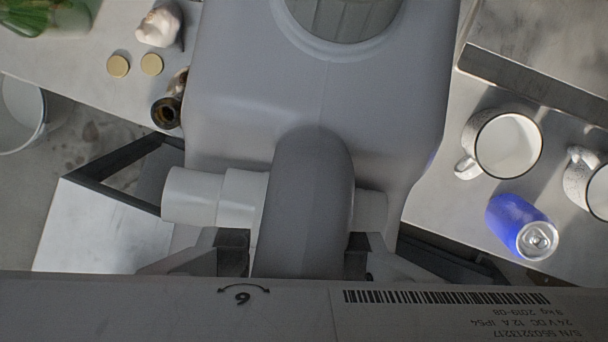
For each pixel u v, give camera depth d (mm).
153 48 714
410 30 188
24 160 1551
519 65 716
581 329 97
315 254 138
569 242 783
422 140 184
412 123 183
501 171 697
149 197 1349
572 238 782
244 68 179
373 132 182
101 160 977
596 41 653
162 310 96
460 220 775
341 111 181
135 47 714
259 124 181
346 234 146
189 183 219
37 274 106
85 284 102
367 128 181
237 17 182
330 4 155
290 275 136
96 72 722
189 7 701
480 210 771
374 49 185
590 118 733
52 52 716
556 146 747
